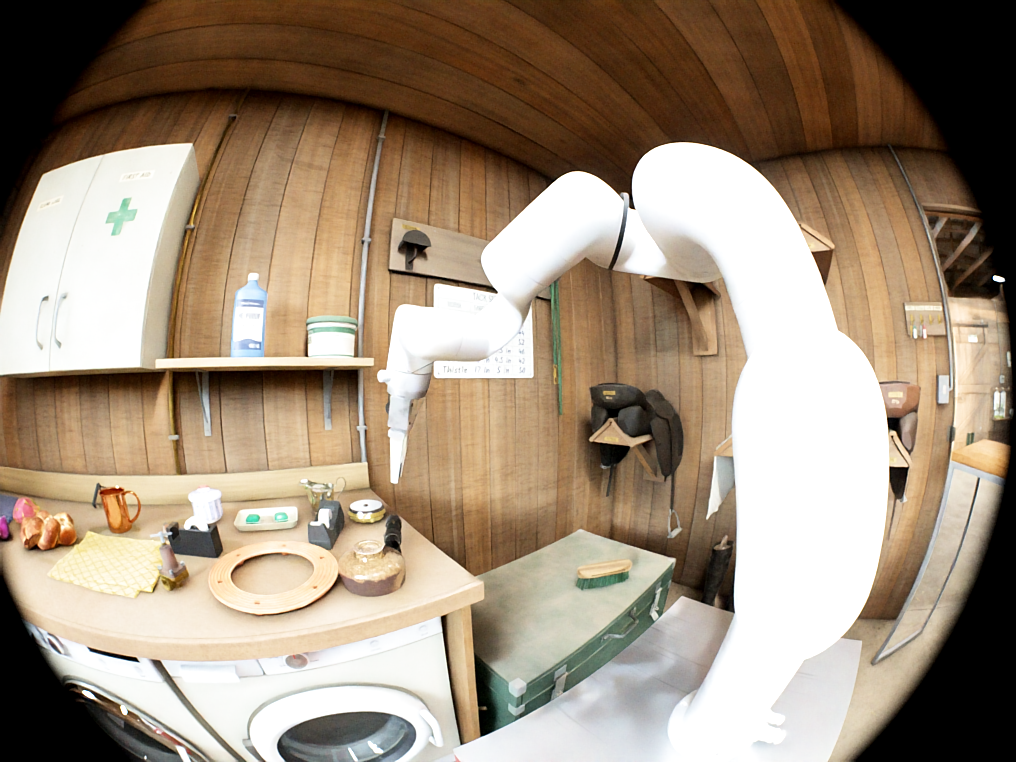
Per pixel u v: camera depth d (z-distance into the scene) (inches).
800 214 36.75
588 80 32.91
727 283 7.92
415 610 16.49
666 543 64.09
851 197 25.59
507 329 18.35
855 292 30.26
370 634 14.60
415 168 44.09
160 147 14.56
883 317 25.62
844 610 2.40
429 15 20.66
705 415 58.63
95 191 9.87
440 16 21.06
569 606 33.42
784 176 37.05
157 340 21.60
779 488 4.26
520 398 57.20
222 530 21.82
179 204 20.26
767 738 3.24
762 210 5.77
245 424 31.32
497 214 54.25
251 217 30.18
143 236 16.21
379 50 25.76
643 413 52.27
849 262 30.15
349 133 36.74
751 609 4.29
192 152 18.23
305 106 31.53
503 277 13.52
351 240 38.93
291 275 34.38
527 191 59.03
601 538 51.47
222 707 9.20
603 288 73.90
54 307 8.98
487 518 52.85
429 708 20.15
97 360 14.07
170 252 21.54
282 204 32.52
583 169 58.83
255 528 23.22
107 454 18.63
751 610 4.29
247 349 27.14
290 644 11.64
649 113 37.89
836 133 20.27
